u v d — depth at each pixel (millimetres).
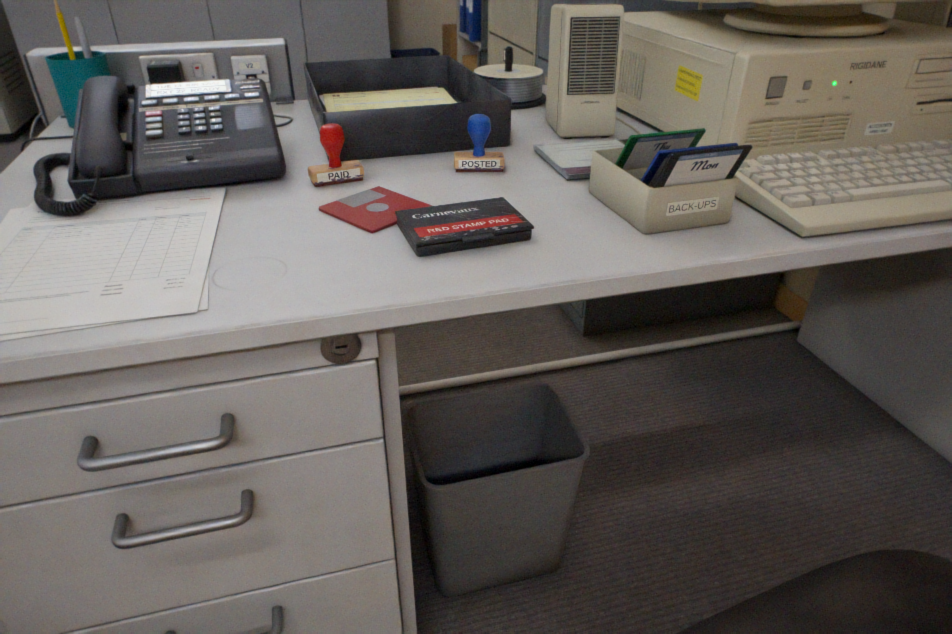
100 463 519
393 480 690
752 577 1151
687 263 610
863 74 817
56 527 583
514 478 980
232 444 588
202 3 3208
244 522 594
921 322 1411
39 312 530
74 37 3139
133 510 596
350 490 656
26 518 570
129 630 673
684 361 1709
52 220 689
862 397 1581
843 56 795
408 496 1312
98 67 963
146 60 1050
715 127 836
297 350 558
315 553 689
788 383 1629
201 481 600
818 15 879
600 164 724
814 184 718
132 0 3125
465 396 1124
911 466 1383
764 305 1936
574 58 892
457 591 1107
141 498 592
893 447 1433
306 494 643
